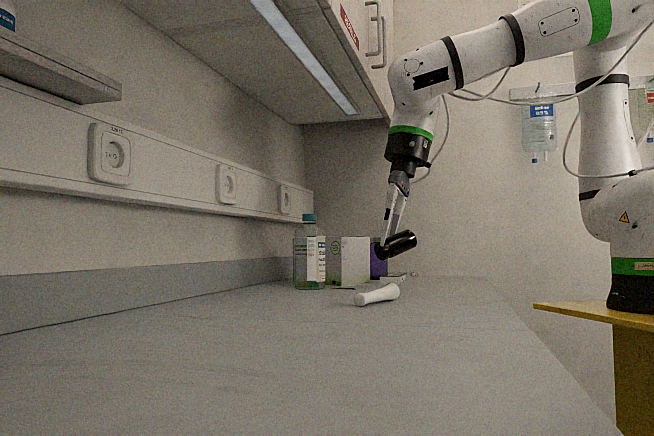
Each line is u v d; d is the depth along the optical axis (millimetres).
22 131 542
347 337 521
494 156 1523
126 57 793
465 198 1542
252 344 487
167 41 908
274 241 1416
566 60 1478
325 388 336
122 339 517
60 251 653
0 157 515
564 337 1436
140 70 828
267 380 356
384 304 809
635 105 1416
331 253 1187
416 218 1583
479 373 372
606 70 996
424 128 1022
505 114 1521
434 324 603
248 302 848
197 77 1011
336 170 1673
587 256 1431
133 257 799
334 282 1175
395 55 1635
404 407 295
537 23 857
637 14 837
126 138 697
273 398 314
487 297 907
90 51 715
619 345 852
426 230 1572
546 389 330
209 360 420
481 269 1515
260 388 336
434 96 946
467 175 1544
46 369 392
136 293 772
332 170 1677
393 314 692
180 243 935
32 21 617
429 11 1610
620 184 859
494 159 1523
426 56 901
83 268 692
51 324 611
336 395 320
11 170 527
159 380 358
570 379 354
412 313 701
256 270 1233
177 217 927
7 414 287
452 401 306
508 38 875
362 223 1635
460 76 902
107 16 751
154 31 869
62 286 628
